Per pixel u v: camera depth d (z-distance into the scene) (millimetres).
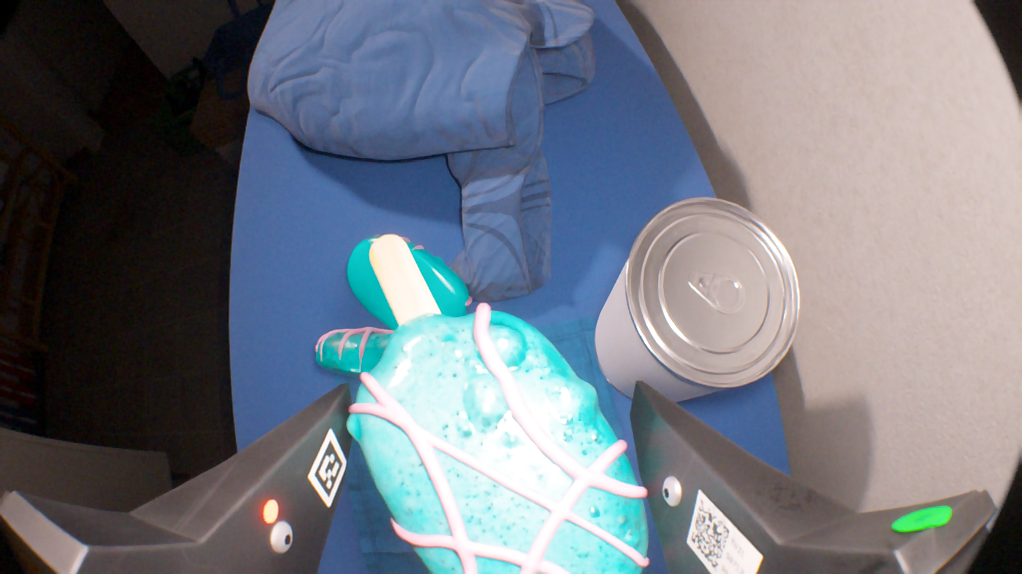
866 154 188
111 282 1422
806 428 299
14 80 948
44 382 1311
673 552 72
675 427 76
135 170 1611
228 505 52
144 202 1529
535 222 288
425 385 90
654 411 84
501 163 282
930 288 152
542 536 75
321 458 80
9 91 972
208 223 1433
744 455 64
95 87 1823
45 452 569
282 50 268
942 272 140
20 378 1260
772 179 306
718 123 371
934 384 149
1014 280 83
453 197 319
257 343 299
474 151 293
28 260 1446
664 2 390
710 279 172
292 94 269
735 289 170
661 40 434
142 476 917
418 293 109
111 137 1755
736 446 67
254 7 1375
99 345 1334
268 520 60
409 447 85
